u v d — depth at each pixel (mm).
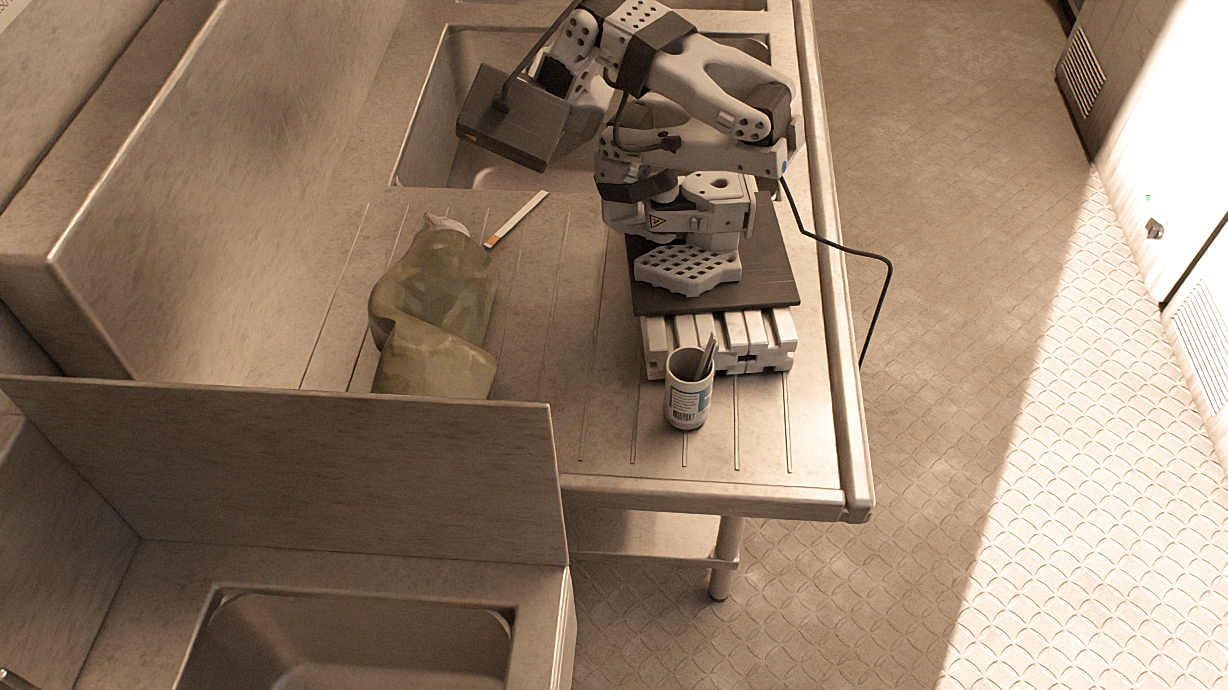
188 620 602
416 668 709
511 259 808
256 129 722
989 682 1420
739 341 688
